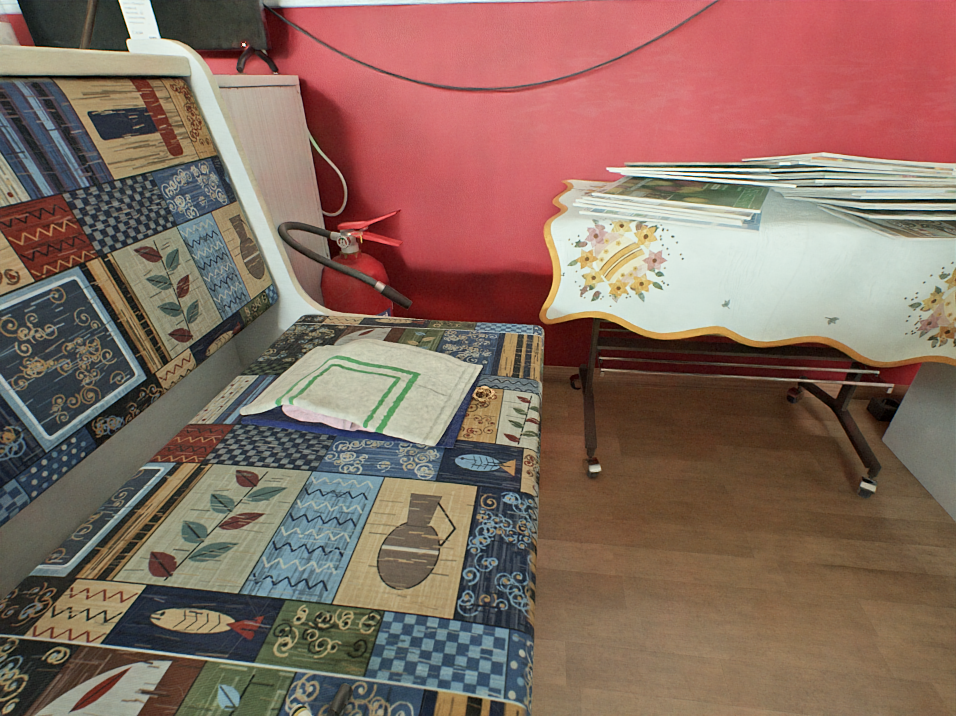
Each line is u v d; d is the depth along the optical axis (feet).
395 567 1.232
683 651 2.479
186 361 1.925
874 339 2.674
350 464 1.560
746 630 2.571
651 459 3.721
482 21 3.319
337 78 3.602
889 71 3.200
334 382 1.826
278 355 2.208
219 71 3.670
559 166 3.734
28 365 1.366
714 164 2.909
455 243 4.144
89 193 1.596
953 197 2.458
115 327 1.635
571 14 3.242
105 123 1.686
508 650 1.069
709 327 2.646
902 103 3.280
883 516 3.228
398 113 3.675
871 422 4.100
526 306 4.366
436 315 4.519
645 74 3.366
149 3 2.575
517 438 1.692
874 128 3.371
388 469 1.539
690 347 3.582
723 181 2.712
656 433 3.991
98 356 1.568
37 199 1.436
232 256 2.248
